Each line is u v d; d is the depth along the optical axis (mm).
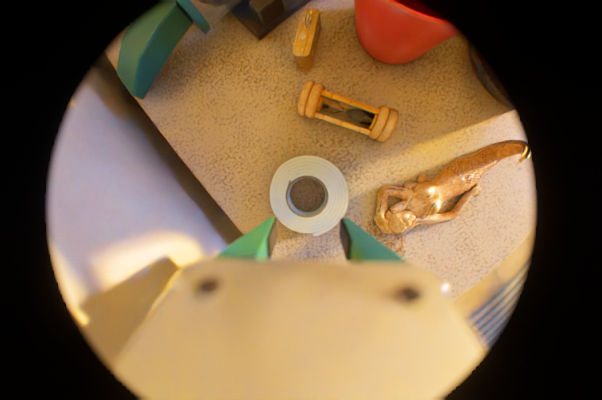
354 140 218
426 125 208
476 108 199
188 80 230
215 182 242
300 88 218
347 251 119
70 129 156
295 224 214
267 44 215
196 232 230
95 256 120
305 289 50
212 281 51
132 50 170
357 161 221
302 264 60
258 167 234
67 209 119
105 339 94
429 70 200
